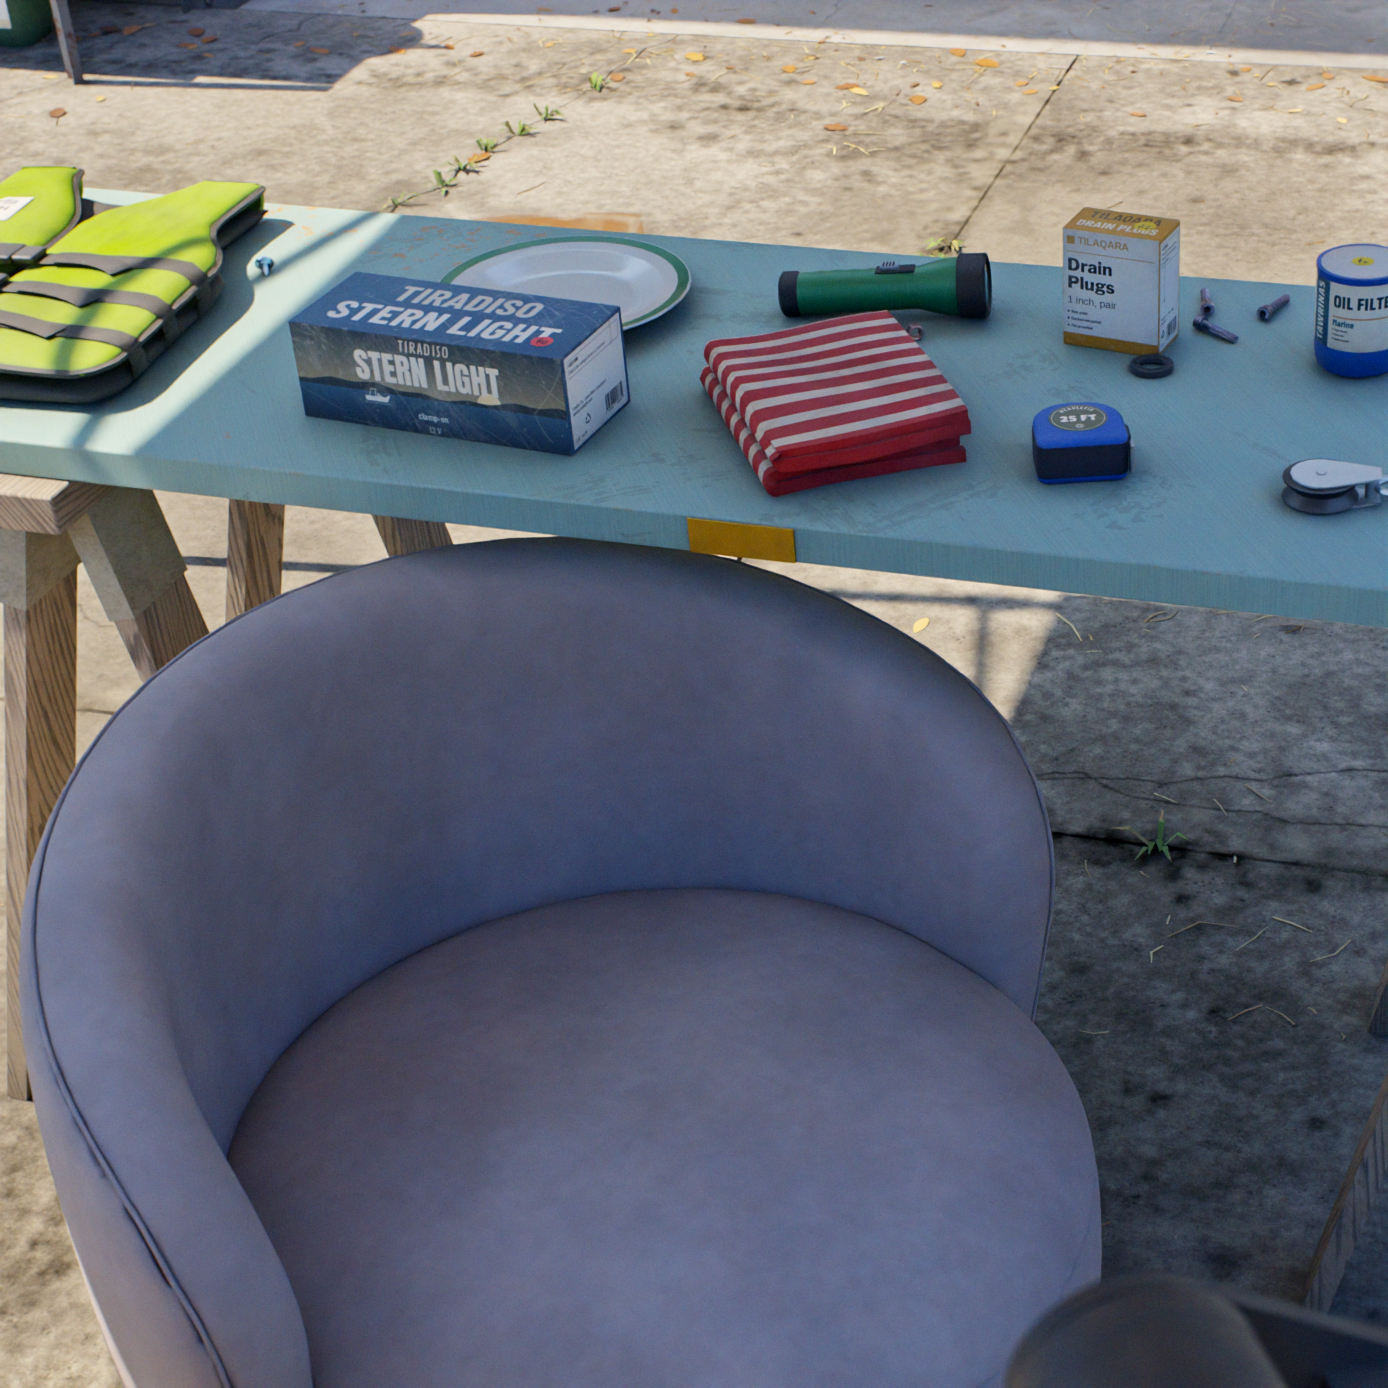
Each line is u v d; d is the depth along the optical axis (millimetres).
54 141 5234
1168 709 3351
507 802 2391
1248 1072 2768
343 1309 2007
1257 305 2451
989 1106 2155
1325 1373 715
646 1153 2088
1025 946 2352
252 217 2705
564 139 5123
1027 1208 2086
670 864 2456
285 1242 2070
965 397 2323
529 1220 2041
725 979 2273
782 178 4905
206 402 2386
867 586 3645
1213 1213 2598
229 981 2204
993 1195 2079
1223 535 2097
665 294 2487
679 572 2318
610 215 4796
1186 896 3025
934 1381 1973
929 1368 1974
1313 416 2260
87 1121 1871
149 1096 1878
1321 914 2985
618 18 5707
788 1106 2130
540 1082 2165
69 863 1998
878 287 2440
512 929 2380
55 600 2514
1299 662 3428
